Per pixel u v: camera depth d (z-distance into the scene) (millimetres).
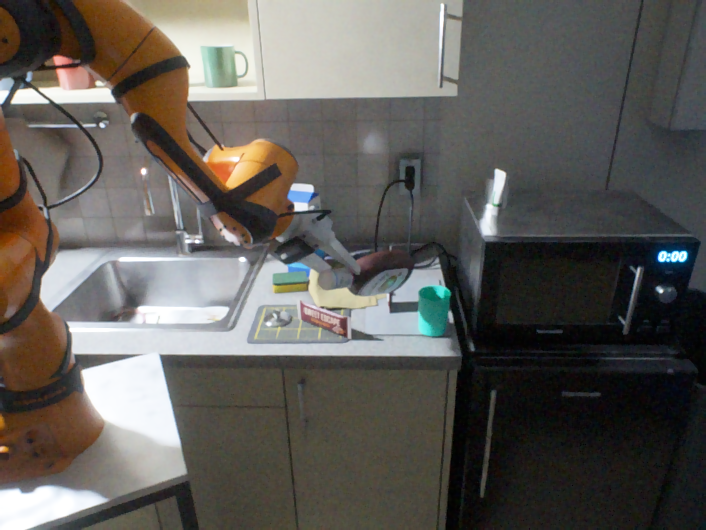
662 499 1492
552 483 1388
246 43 1471
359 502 1447
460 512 1452
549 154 1602
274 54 1208
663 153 1587
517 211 1370
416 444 1349
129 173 1669
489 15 1447
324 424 1333
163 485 838
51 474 851
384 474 1398
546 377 1245
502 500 1422
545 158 1608
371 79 1223
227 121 1587
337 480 1415
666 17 1432
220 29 1458
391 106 1550
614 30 1451
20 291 729
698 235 1693
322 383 1278
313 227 964
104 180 1683
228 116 1581
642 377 1234
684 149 1580
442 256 1761
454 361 1187
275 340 1244
